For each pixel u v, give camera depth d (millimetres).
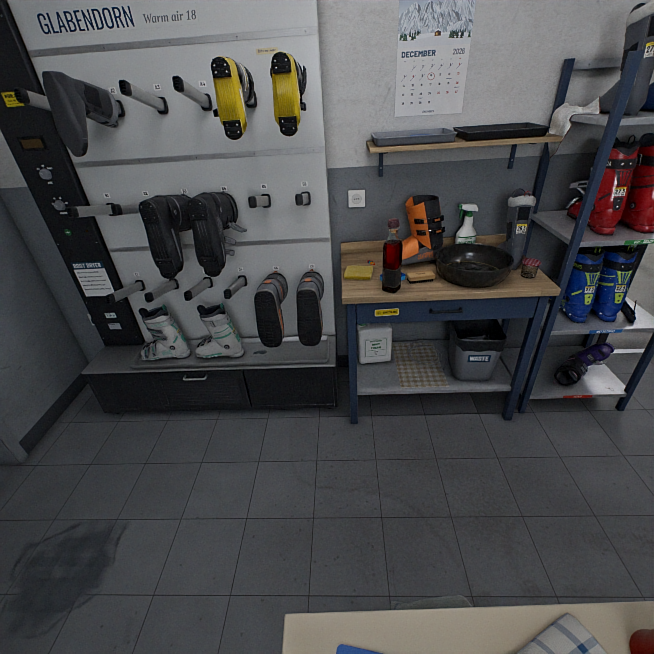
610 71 1573
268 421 2133
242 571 1474
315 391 2070
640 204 1527
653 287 3135
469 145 1529
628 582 1363
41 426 2133
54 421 2228
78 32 1431
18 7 1395
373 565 1463
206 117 1579
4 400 1911
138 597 1420
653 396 2113
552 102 1639
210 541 1581
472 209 1804
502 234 1951
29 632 1347
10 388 1947
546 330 1760
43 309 2177
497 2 1461
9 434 1918
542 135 1514
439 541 1524
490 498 1665
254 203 1485
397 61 1572
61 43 1451
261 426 2105
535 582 1381
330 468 1846
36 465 1973
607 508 1595
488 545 1499
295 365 1971
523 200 1595
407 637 676
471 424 2024
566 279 1613
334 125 1712
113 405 2176
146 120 1591
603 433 1921
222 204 1535
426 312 1668
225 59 1139
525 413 2066
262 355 2057
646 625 670
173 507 1722
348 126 1713
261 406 2148
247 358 2042
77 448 2053
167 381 2050
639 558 1426
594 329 1755
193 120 1586
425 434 1986
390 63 1578
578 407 2078
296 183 1717
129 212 1600
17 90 1306
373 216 1938
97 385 2091
